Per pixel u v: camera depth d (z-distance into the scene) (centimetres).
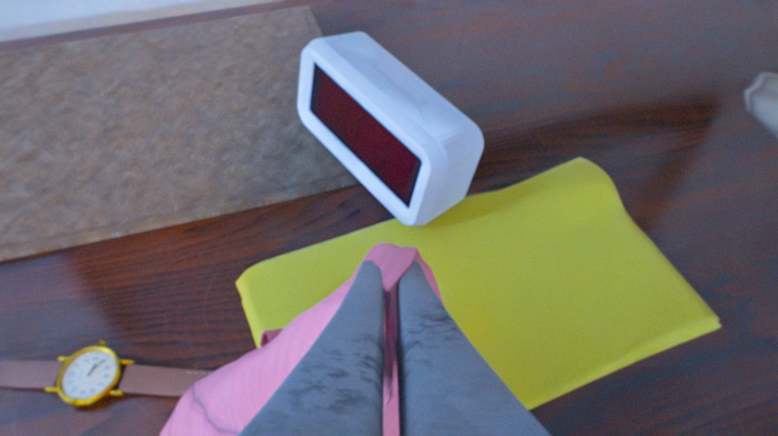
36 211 36.6
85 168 39.0
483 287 33.8
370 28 50.7
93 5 51.2
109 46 47.8
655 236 36.7
